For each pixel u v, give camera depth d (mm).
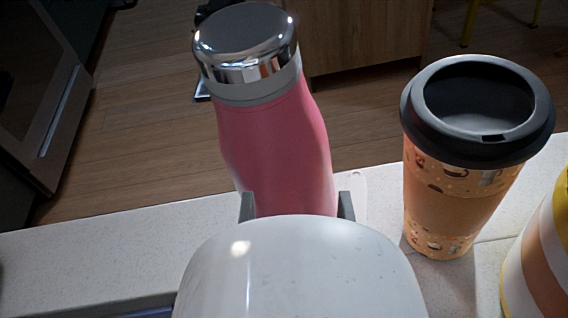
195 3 2541
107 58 2303
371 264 103
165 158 1711
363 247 107
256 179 231
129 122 1904
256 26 185
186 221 388
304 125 218
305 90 215
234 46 178
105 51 2356
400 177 379
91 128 1925
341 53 1652
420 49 1677
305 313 87
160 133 1818
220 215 386
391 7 1507
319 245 104
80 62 1993
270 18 187
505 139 192
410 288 105
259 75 180
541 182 350
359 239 109
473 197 231
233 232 114
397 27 1580
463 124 212
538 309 234
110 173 1710
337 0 1462
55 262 384
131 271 364
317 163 239
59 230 408
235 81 181
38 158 1561
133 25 2497
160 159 1713
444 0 2100
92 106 2035
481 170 207
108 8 2619
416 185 252
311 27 1541
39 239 405
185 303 102
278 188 236
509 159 194
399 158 1502
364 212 325
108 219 406
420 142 212
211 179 1593
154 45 2305
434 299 304
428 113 211
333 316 87
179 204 403
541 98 204
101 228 401
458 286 307
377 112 1671
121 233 392
